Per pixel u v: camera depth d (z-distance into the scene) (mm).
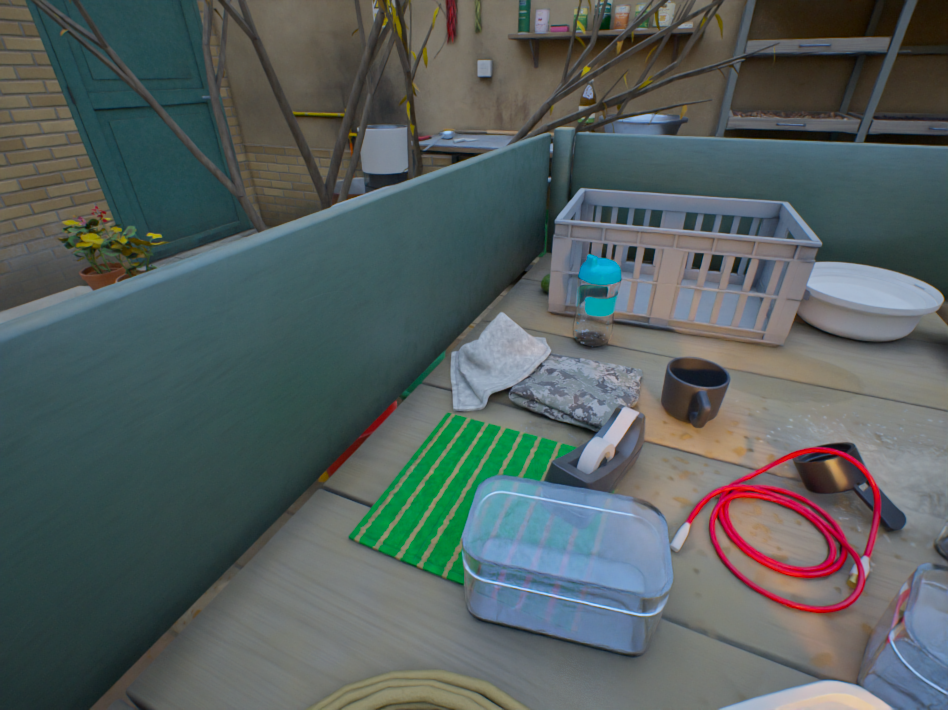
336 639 427
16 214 2687
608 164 1178
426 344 781
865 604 452
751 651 422
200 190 3666
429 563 488
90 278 1837
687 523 523
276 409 495
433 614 446
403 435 667
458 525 528
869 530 525
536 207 1182
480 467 605
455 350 869
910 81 2168
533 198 1144
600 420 651
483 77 2909
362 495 573
